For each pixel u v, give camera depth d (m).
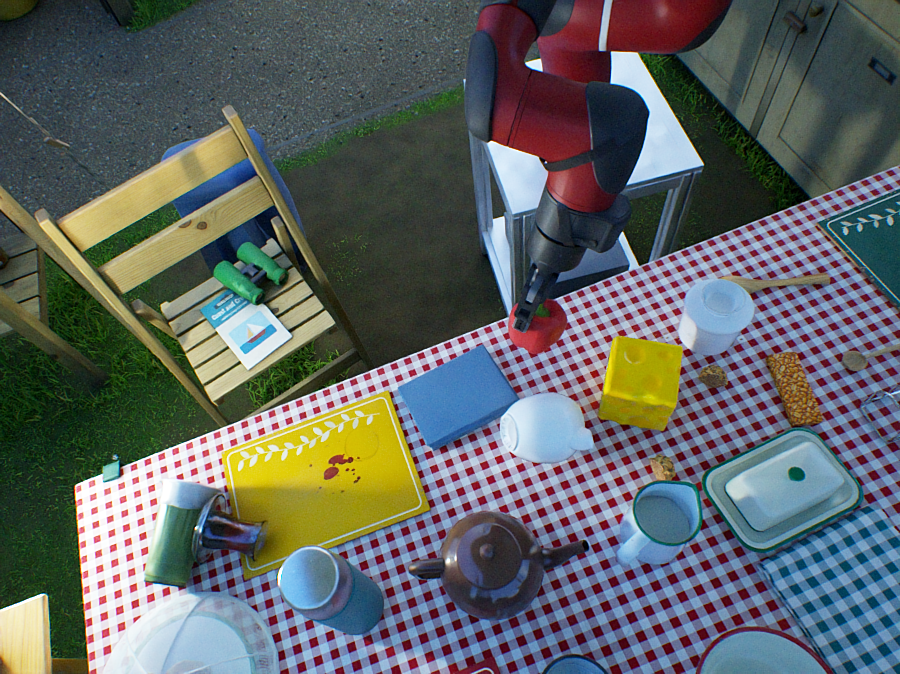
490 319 1.985
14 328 1.738
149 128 2.672
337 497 1.000
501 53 0.677
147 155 2.592
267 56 2.788
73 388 2.087
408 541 0.956
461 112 2.443
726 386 0.999
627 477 0.954
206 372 1.511
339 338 2.033
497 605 0.811
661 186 1.342
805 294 1.054
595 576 0.895
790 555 0.860
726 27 2.012
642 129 0.672
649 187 1.337
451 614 0.898
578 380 1.040
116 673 0.837
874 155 1.661
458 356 1.070
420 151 2.376
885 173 1.144
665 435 0.976
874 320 1.015
